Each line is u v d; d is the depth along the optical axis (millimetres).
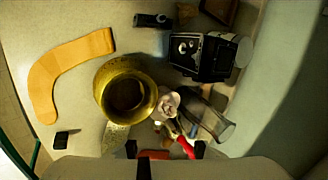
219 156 105
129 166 76
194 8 169
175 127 368
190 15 178
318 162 179
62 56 138
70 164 68
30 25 61
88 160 76
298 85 202
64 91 186
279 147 291
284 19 151
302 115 213
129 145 116
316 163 187
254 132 362
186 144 344
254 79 314
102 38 162
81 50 155
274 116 290
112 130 279
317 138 182
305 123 209
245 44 207
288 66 208
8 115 439
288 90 232
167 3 168
